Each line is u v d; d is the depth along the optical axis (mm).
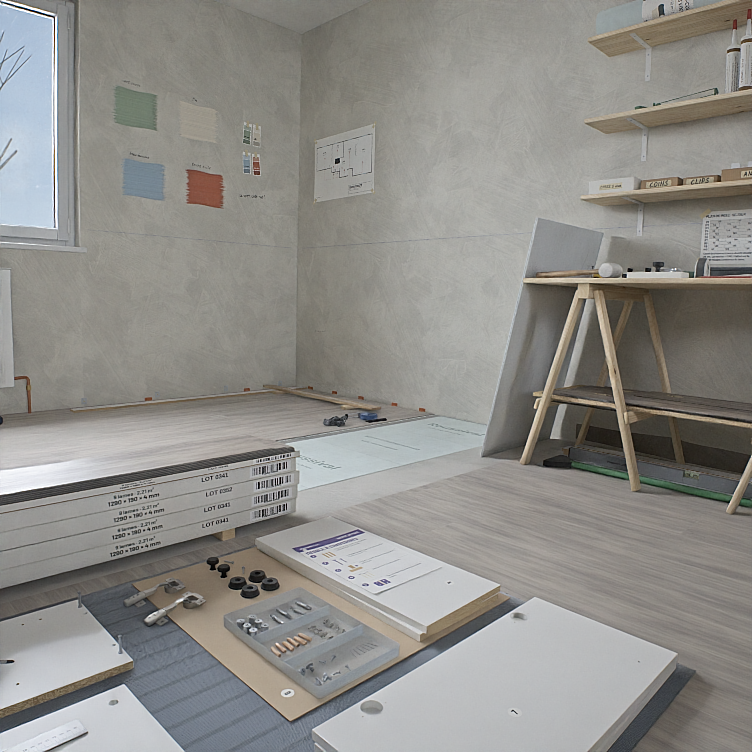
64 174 3247
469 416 3320
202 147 3733
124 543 1406
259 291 4141
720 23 2234
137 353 3586
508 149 3031
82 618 1138
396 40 3521
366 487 2096
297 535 1548
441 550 1576
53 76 3179
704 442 2452
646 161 2545
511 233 3053
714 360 2405
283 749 842
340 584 1294
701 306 2428
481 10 3084
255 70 3931
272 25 3980
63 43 3160
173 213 3650
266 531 1671
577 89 2744
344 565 1378
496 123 3071
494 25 3035
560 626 1137
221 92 3780
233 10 3769
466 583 1305
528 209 2974
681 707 953
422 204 3463
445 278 3378
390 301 3696
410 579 1316
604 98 2656
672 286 2187
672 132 2458
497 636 1099
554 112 2835
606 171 2676
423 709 891
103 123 3301
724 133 2316
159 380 3701
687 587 1382
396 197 3605
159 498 1458
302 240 4279
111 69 3295
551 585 1388
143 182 3499
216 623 1169
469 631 1175
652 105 2508
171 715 902
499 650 1054
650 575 1446
